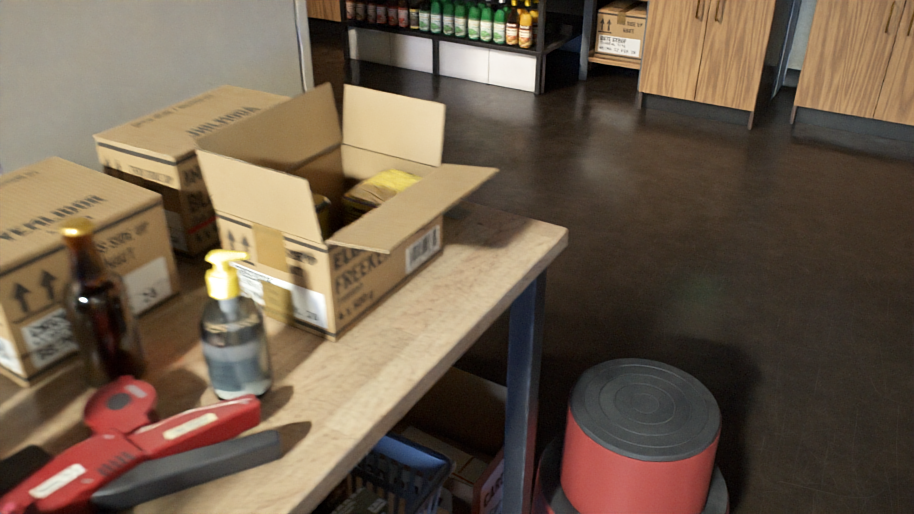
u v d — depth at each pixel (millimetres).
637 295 2556
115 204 844
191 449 705
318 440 733
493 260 1026
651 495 1401
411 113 973
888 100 3664
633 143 3714
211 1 1216
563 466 1547
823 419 2038
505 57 4368
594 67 4792
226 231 881
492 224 1114
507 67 4390
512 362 1198
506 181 3330
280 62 1386
